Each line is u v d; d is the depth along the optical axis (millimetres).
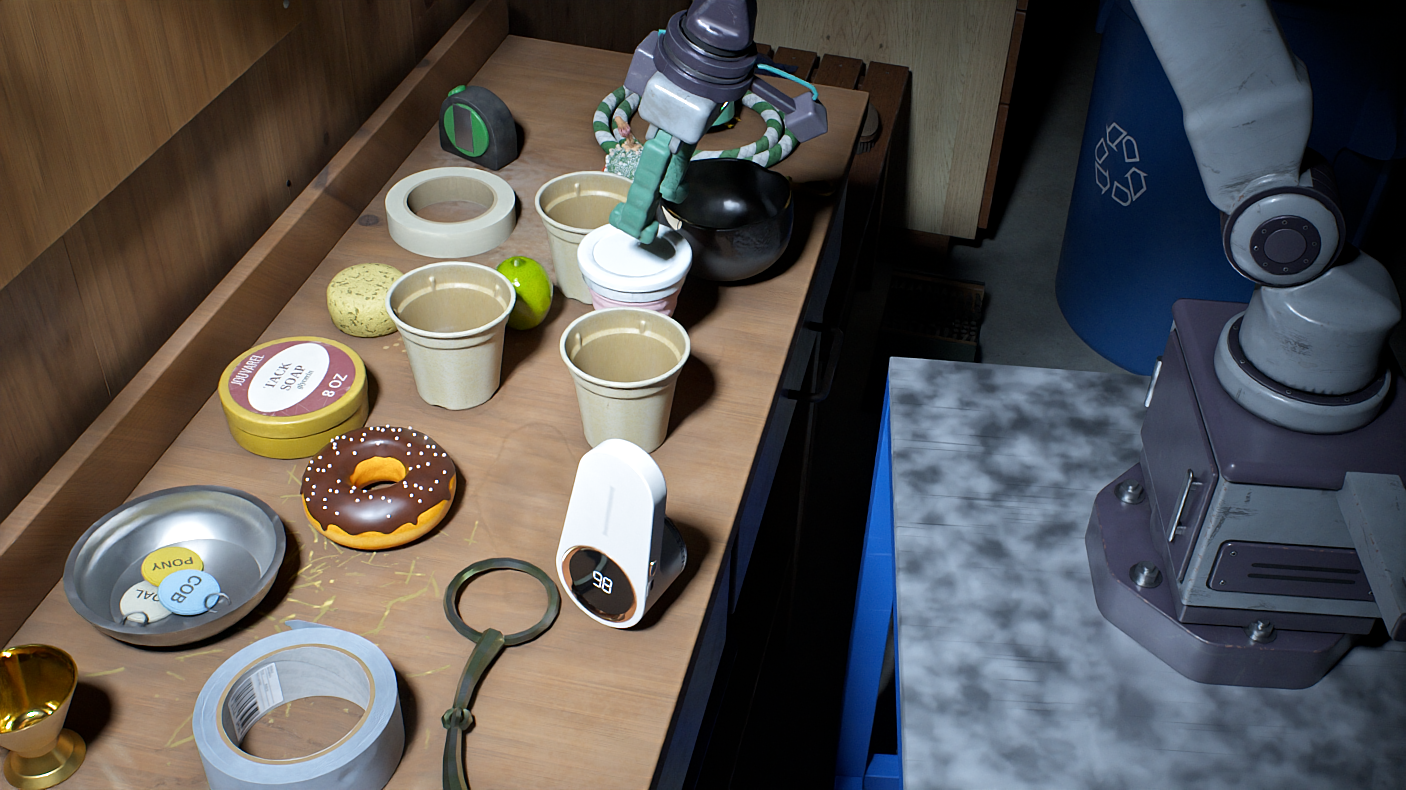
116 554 922
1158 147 2377
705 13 927
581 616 934
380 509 940
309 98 1202
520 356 1140
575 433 1074
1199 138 913
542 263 1244
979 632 1110
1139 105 2377
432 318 1098
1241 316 1060
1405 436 1006
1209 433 1005
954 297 2632
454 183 1298
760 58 2466
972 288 2645
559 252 1172
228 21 1019
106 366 976
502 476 1030
